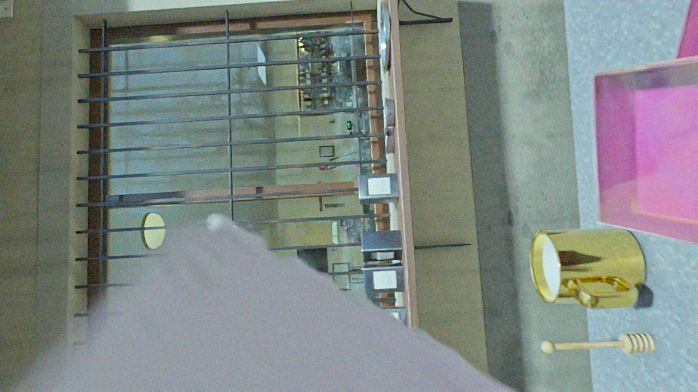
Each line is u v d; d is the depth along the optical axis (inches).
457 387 1.98
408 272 59.16
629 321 18.98
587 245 17.93
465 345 69.76
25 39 77.94
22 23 78.29
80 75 78.32
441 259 71.32
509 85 73.86
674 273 16.02
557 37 74.44
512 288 70.32
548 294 19.75
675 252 15.91
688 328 15.47
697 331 15.05
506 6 75.34
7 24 78.37
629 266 17.53
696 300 15.02
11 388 71.55
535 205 71.59
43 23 77.85
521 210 71.58
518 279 70.44
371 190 64.48
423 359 2.01
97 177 76.22
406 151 60.92
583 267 17.58
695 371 15.25
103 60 78.59
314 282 2.01
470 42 74.89
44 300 72.61
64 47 77.23
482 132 73.17
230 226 3.67
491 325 69.83
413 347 2.06
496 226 71.45
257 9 79.15
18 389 71.49
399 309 62.55
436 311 70.47
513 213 71.58
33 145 75.80
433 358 2.09
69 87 76.40
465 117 73.66
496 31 74.93
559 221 71.18
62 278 72.89
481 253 71.08
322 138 75.55
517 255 70.84
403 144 61.04
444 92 74.24
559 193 71.66
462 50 74.79
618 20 18.55
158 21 81.43
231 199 75.10
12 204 74.82
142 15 79.10
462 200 72.21
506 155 72.62
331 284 3.90
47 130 75.71
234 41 77.98
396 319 4.23
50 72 76.82
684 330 15.68
